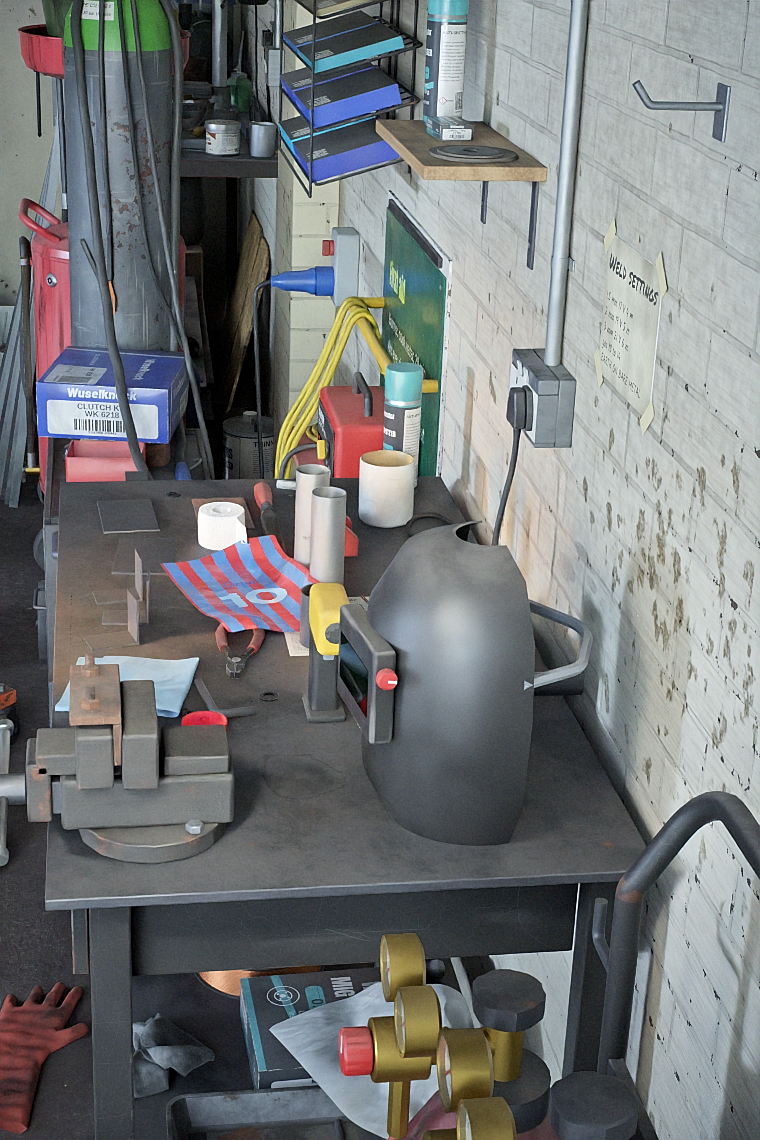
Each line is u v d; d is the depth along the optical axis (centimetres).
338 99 303.0
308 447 337.6
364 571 244.9
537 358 221.7
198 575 240.9
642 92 159.9
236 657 214.4
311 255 418.0
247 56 644.2
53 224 468.7
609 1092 118.5
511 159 227.9
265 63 425.2
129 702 175.3
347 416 311.1
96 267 365.4
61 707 201.9
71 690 172.9
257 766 192.1
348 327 331.7
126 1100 180.0
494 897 182.4
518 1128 142.9
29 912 324.0
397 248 330.8
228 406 589.2
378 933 181.9
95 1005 175.2
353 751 196.1
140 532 255.4
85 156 367.9
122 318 388.9
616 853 178.2
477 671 168.5
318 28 334.9
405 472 258.2
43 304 456.3
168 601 232.7
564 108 207.7
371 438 308.0
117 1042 177.2
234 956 180.2
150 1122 231.8
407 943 142.9
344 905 179.9
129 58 368.8
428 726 171.2
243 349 582.7
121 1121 180.9
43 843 346.3
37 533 499.3
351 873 172.8
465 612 168.2
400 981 141.6
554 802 187.3
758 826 142.5
